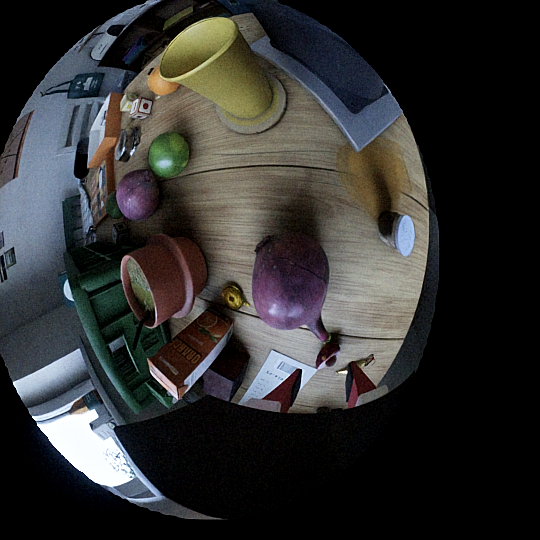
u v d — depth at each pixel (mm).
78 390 362
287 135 124
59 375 319
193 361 150
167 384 133
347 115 68
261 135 139
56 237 667
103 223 440
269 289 104
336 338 133
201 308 247
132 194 189
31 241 471
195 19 347
